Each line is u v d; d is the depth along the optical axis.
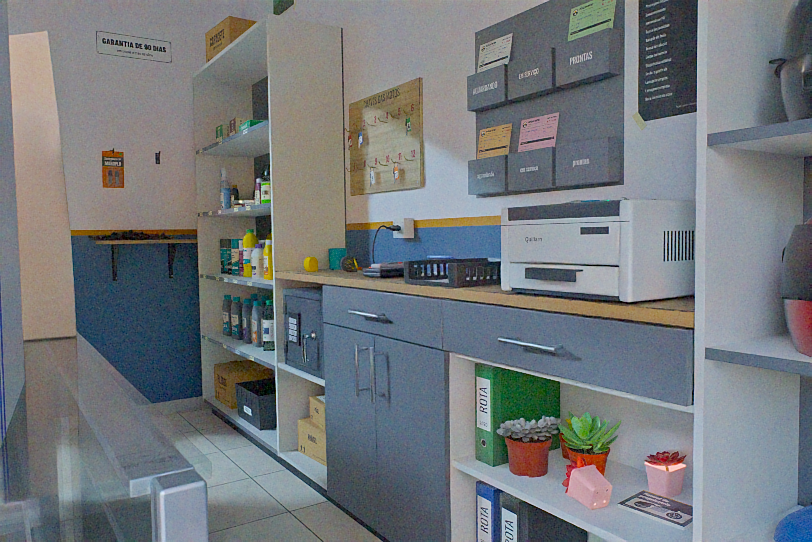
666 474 1.407
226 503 2.418
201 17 3.716
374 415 1.969
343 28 2.787
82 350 0.595
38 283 0.607
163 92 3.612
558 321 1.315
